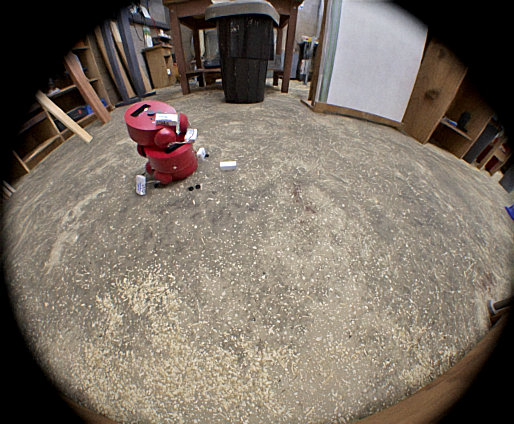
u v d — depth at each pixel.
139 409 0.106
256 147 0.468
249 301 0.203
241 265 0.234
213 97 1.043
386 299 0.205
